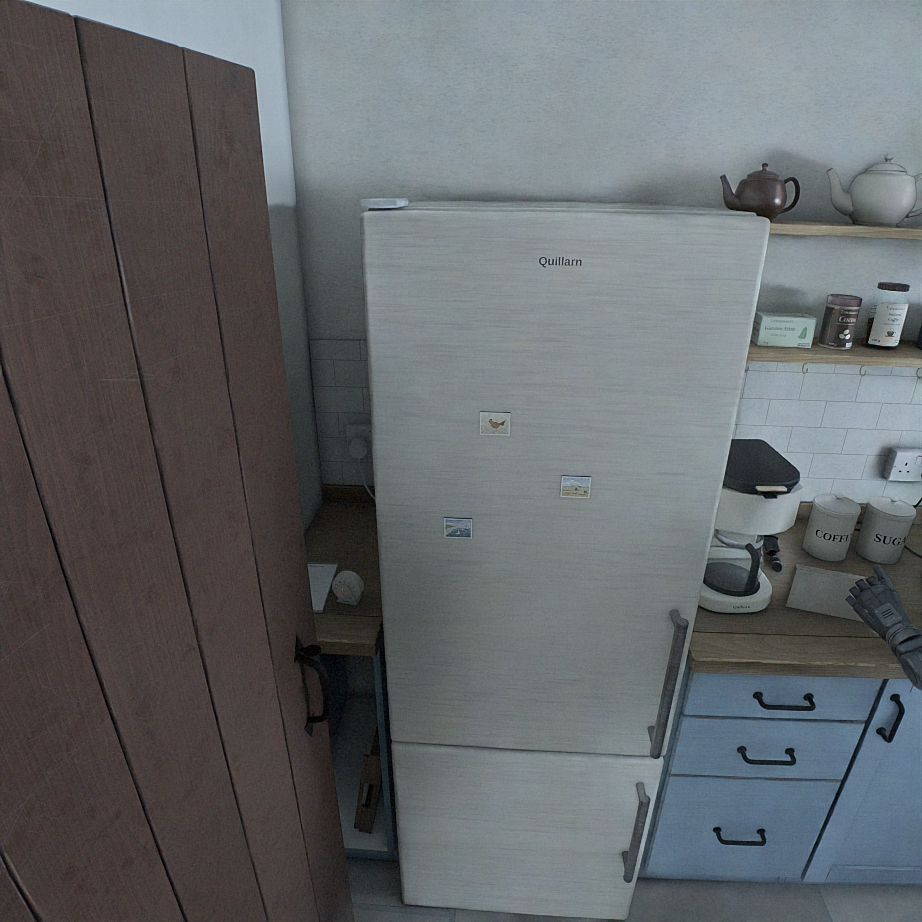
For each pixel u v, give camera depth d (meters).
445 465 1.061
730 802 1.457
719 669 1.247
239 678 0.899
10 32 0.454
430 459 1.059
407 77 1.402
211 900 0.867
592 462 1.038
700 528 1.073
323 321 1.655
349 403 1.737
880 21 1.276
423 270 0.931
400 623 1.209
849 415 1.637
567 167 1.455
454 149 1.458
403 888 1.575
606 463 1.037
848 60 1.313
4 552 0.504
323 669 1.090
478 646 1.217
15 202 0.480
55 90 0.502
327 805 1.292
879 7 1.265
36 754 0.550
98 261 0.572
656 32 1.325
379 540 1.136
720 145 1.408
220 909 0.893
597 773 1.340
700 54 1.336
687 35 1.323
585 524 1.087
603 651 1.199
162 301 0.665
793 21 1.293
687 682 1.334
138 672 0.682
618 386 0.981
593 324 0.944
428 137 1.451
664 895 1.664
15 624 0.520
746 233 0.873
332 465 1.821
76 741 0.598
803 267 1.502
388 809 1.592
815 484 1.727
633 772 1.331
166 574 0.717
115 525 0.629
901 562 1.558
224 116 0.732
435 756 1.356
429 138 1.452
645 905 1.640
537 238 0.899
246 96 0.770
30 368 0.512
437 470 1.066
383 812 1.759
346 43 1.381
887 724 1.323
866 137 1.372
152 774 0.719
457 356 0.981
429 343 0.976
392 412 1.029
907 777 1.398
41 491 0.538
